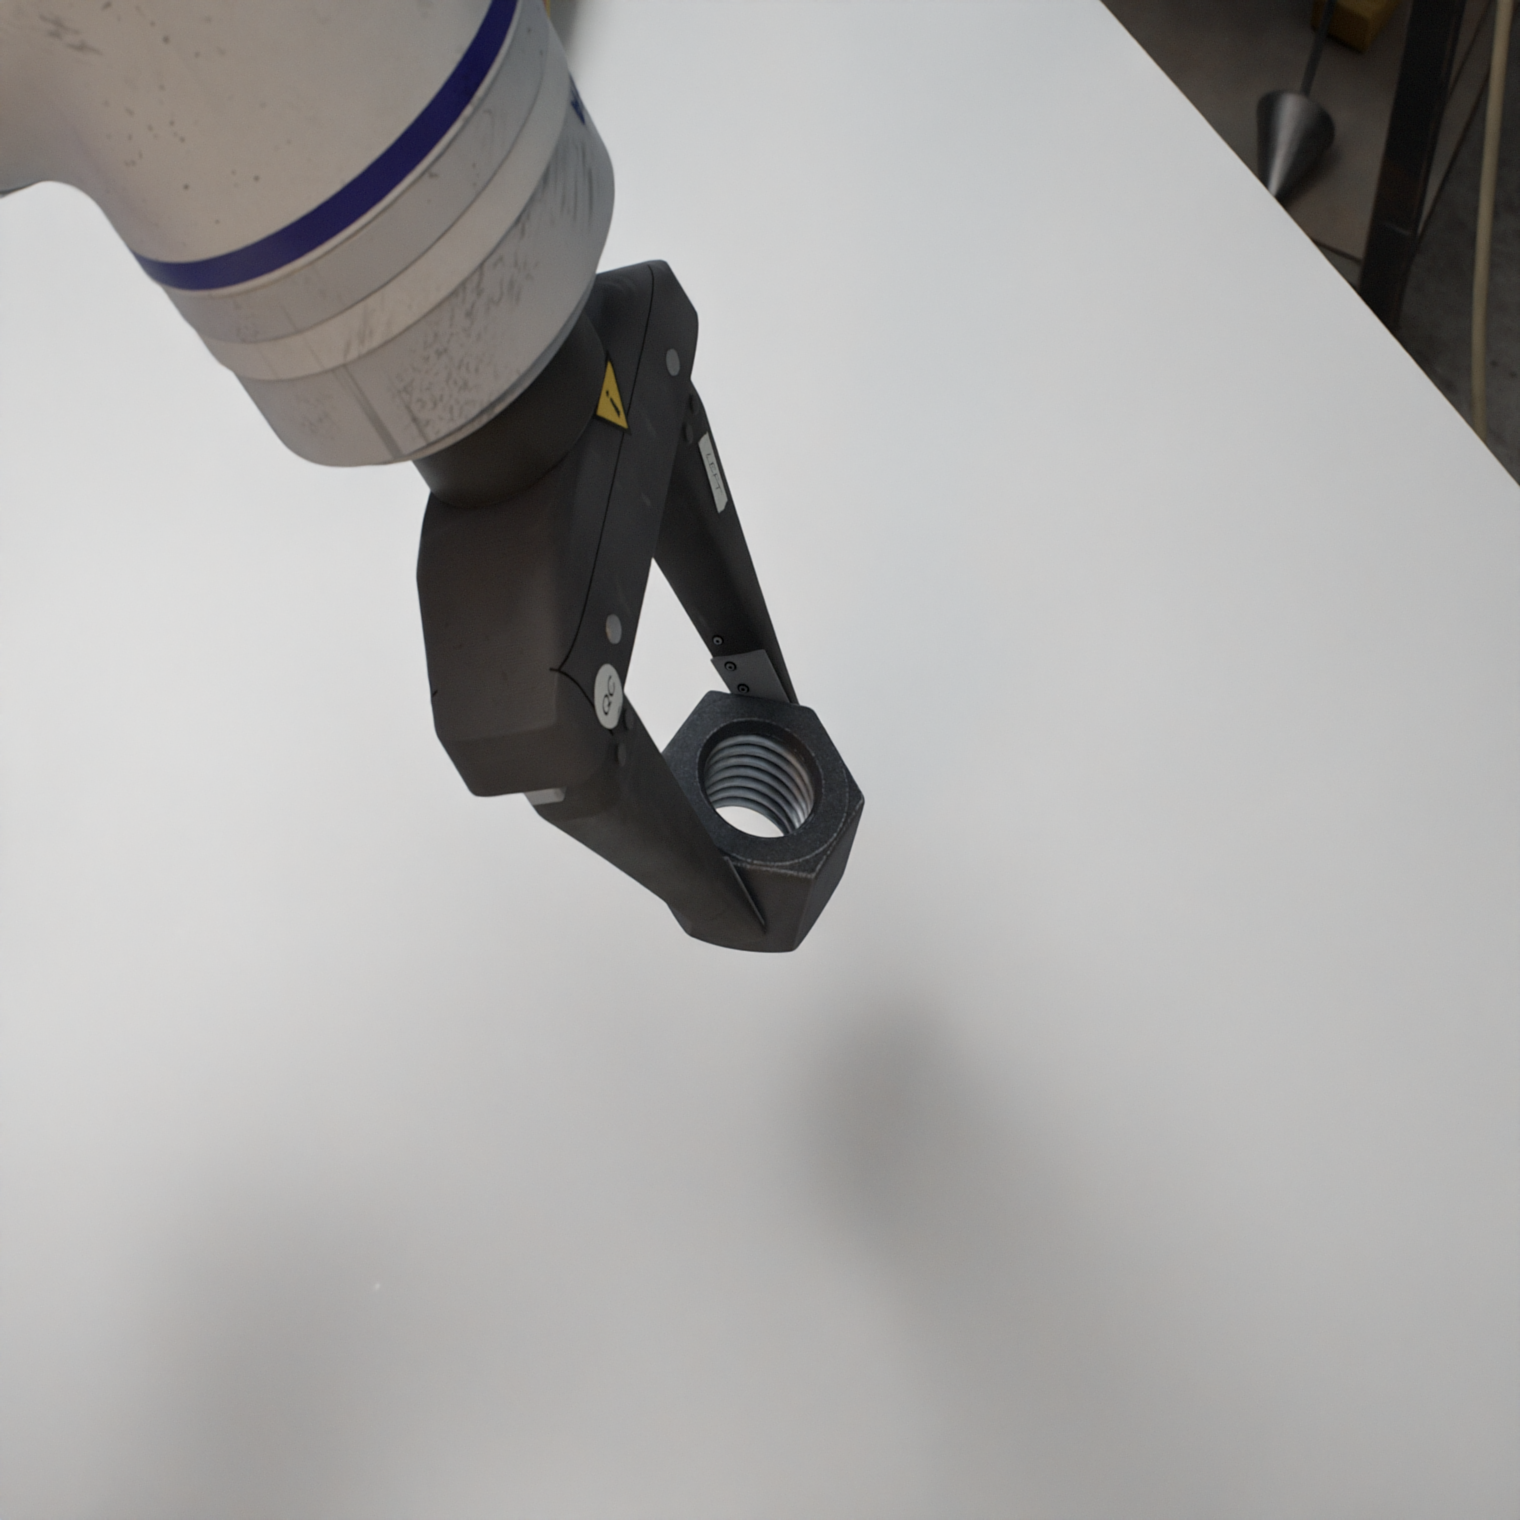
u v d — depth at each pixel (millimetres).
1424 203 1701
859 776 715
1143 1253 624
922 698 729
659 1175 646
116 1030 682
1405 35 1568
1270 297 814
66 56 368
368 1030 677
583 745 475
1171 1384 604
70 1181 656
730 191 860
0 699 753
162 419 817
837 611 750
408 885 704
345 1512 599
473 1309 628
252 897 705
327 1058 673
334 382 424
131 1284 638
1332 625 734
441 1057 671
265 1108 665
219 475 800
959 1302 620
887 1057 662
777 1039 667
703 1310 624
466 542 477
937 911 687
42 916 706
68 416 821
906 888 692
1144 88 878
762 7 918
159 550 783
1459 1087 644
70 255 868
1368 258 1728
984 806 706
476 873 704
